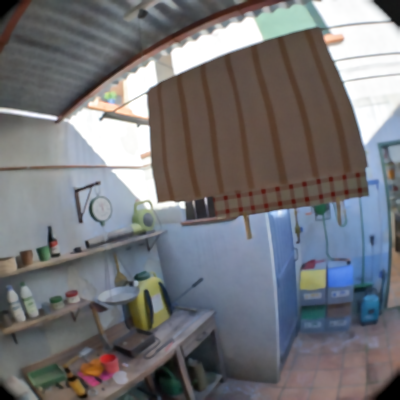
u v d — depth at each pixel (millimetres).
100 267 1582
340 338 1931
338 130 266
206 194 384
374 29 1723
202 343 1961
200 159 381
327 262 2504
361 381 1159
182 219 1939
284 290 1857
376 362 1283
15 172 1129
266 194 583
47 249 1139
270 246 1587
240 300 1729
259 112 310
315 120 278
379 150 2058
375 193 2139
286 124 307
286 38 281
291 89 292
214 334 1774
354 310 2301
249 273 1675
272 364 1607
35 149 1260
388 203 2053
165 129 401
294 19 2392
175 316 1797
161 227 1976
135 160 2045
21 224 1133
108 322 1525
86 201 1440
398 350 1246
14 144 1126
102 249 1421
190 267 1941
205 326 1655
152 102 415
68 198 1451
